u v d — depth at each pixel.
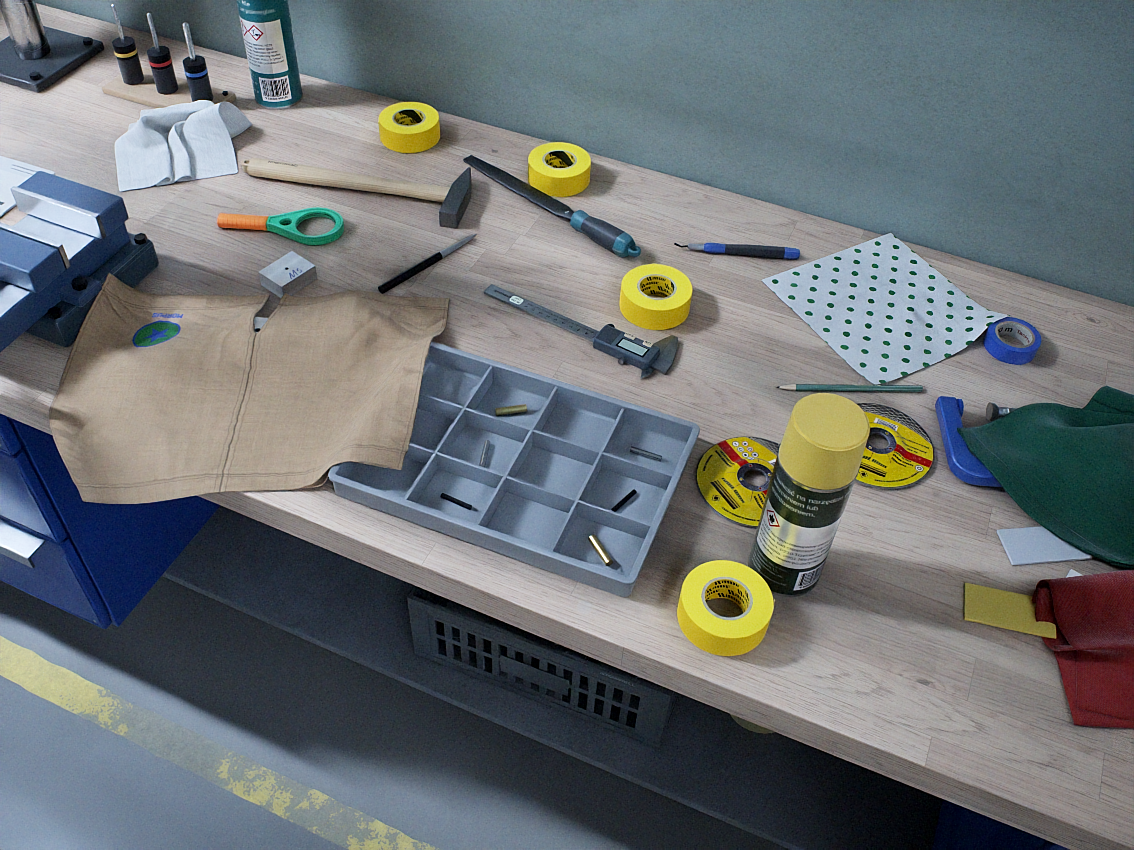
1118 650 0.905
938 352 1.181
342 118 1.465
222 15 1.543
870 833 1.499
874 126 1.245
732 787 1.540
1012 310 1.236
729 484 1.038
